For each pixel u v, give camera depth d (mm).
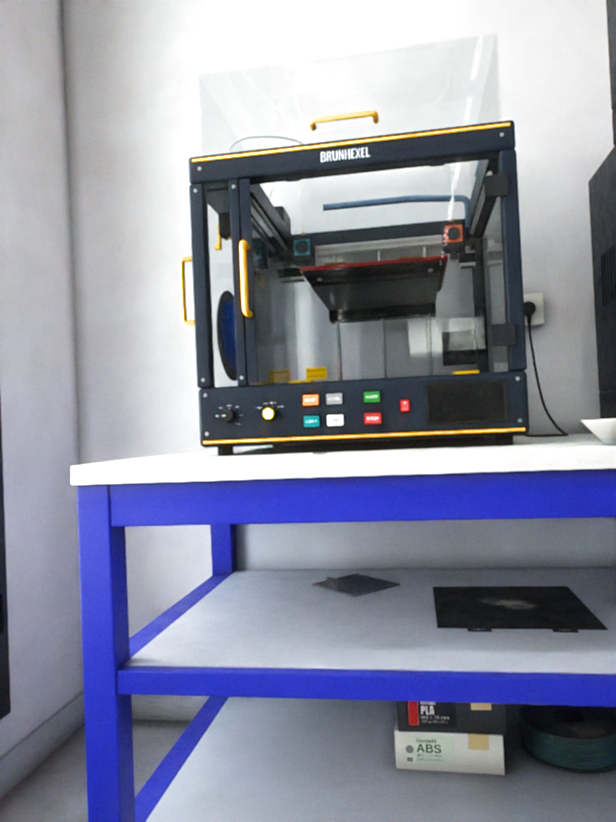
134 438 1910
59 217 1887
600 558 1661
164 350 1898
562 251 1722
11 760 1546
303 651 1127
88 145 1945
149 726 1841
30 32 1785
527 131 1741
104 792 1075
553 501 968
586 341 1709
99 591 1081
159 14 1914
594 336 1706
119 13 1935
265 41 1861
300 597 1486
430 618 1285
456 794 1203
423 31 1789
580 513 962
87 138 1946
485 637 1159
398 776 1273
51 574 1760
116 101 1933
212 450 1636
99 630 1080
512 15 1751
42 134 1819
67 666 1819
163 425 1896
